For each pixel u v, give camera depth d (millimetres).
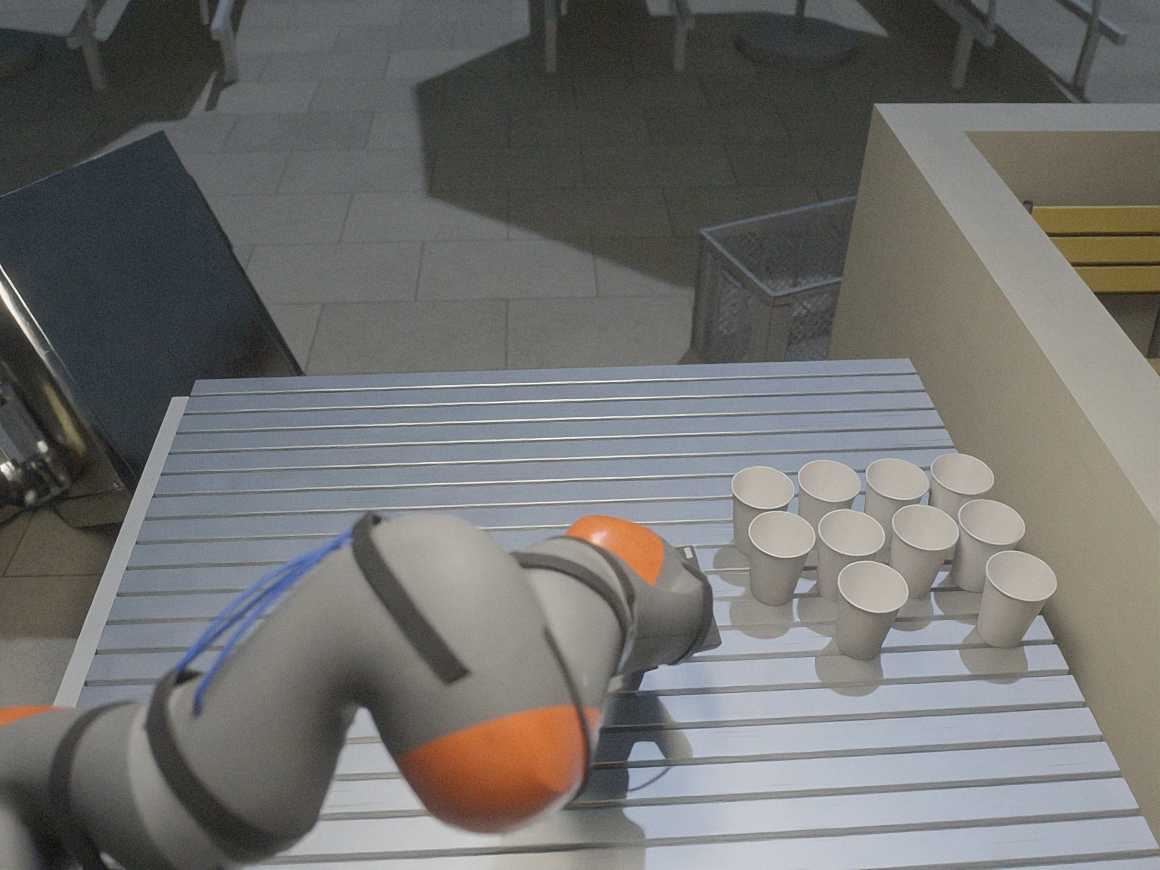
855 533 1475
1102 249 2163
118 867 1174
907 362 1931
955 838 1198
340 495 1644
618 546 1034
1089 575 1452
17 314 2125
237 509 1618
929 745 1296
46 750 727
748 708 1338
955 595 1488
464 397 1841
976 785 1265
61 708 781
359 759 1277
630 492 1653
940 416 1985
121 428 2248
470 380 1880
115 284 2271
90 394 2210
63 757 712
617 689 1360
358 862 1173
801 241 3182
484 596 672
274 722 678
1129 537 1349
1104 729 1418
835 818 1218
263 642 693
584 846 1198
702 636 1046
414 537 686
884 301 2288
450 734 650
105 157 2283
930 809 1227
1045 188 2299
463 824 673
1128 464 1371
